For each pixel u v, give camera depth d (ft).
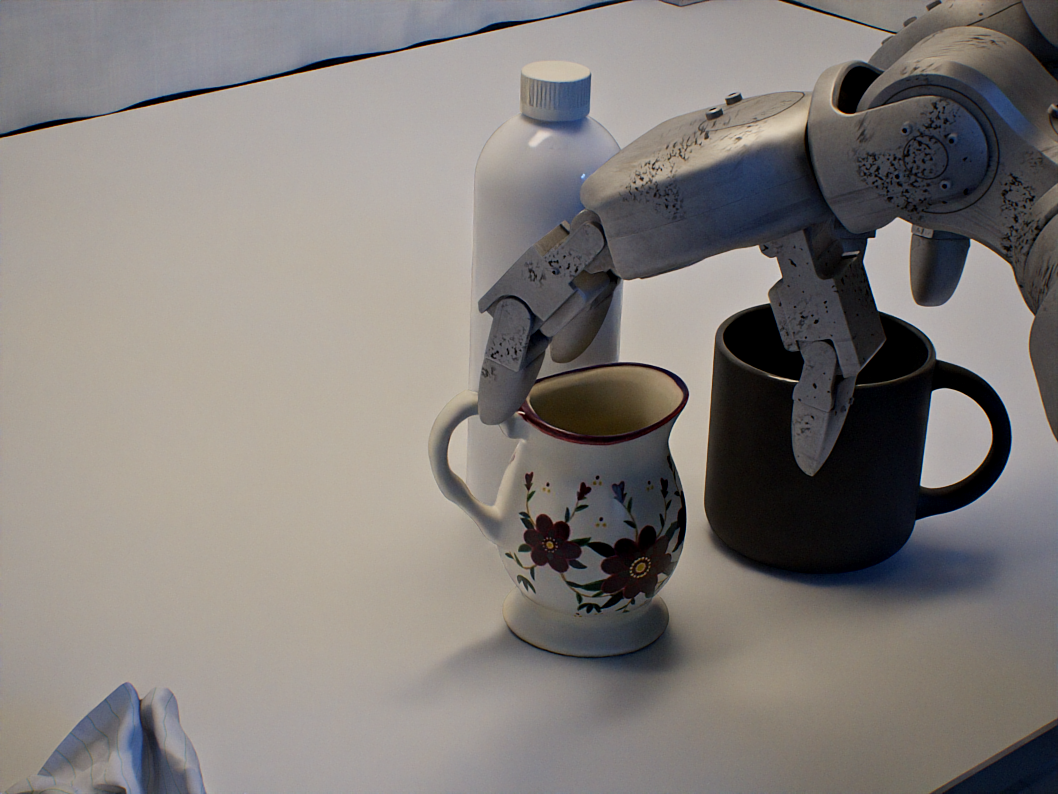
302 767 2.726
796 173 2.463
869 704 2.897
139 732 2.575
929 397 3.153
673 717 2.853
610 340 3.170
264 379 3.714
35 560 3.152
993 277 4.233
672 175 2.486
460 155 4.745
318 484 3.387
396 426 3.574
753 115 2.519
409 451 3.496
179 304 3.981
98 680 2.883
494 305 2.669
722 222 2.487
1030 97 2.379
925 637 3.051
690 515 3.341
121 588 3.092
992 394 3.166
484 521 2.938
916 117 2.368
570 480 2.884
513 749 2.776
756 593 3.141
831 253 2.591
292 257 4.198
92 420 3.554
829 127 2.425
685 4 5.848
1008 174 2.364
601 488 2.881
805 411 2.636
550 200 3.035
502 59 5.374
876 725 2.854
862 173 2.412
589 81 3.059
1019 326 4.027
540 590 2.945
